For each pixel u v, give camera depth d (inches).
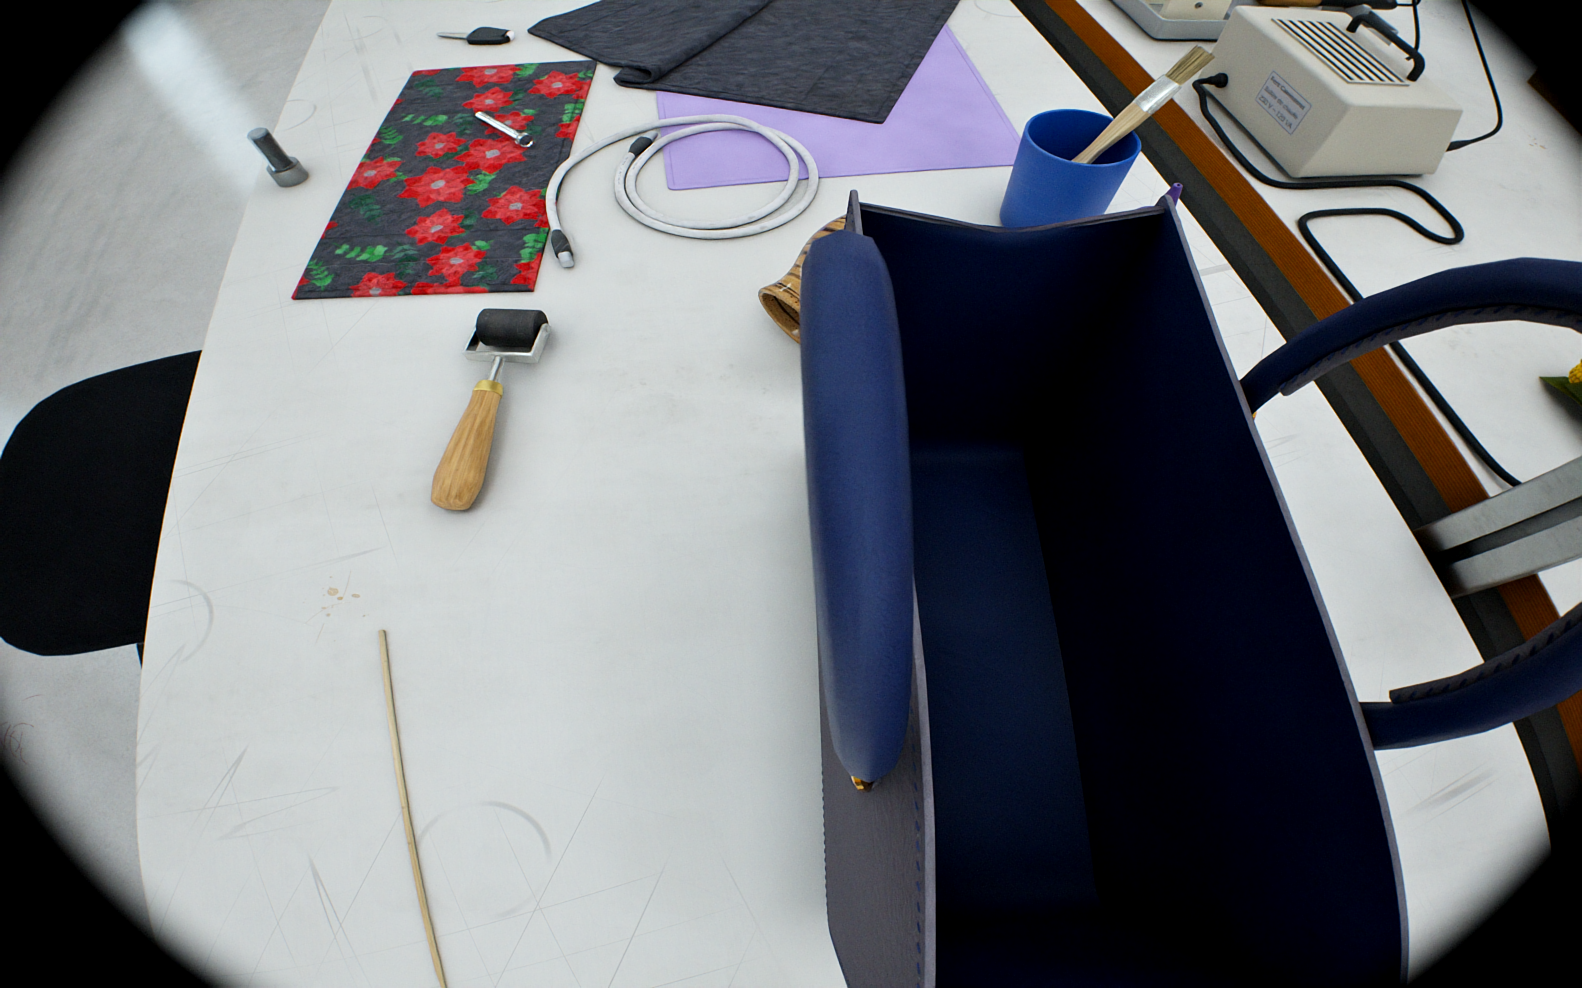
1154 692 11.95
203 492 18.72
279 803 14.82
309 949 13.26
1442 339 21.80
